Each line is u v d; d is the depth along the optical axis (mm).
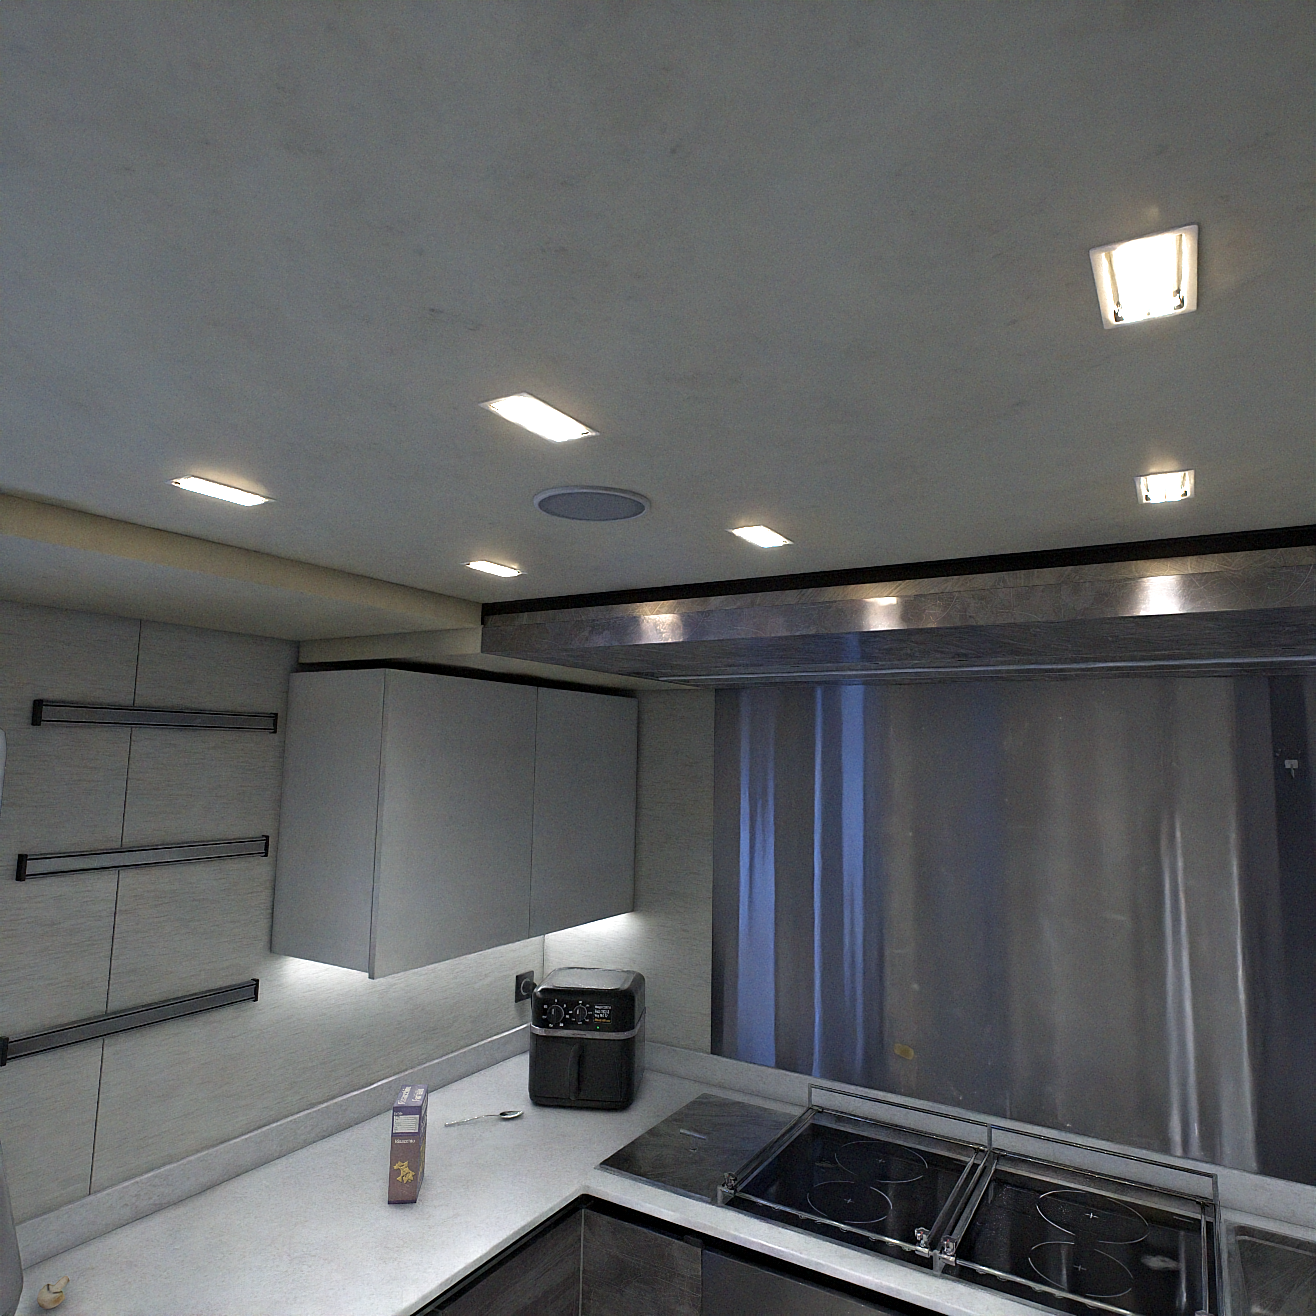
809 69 401
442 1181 1958
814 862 2482
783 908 2515
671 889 2711
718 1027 2578
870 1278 1628
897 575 1443
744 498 1066
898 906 2350
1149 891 2059
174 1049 1870
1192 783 2038
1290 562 1151
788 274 570
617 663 2015
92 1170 1726
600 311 622
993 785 2260
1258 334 639
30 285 604
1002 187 480
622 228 524
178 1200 1850
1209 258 544
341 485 1046
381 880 1914
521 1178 1978
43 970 1666
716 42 387
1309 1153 1861
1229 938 1971
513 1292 1759
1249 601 1165
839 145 450
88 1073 1725
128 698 1819
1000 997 2198
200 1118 1912
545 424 825
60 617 1716
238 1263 1636
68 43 395
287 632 2009
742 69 401
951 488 1012
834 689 2506
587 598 1765
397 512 1160
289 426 858
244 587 1451
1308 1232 1823
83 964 1725
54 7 376
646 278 578
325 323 648
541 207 505
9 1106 1610
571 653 1831
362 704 1998
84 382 764
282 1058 2087
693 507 1109
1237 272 559
